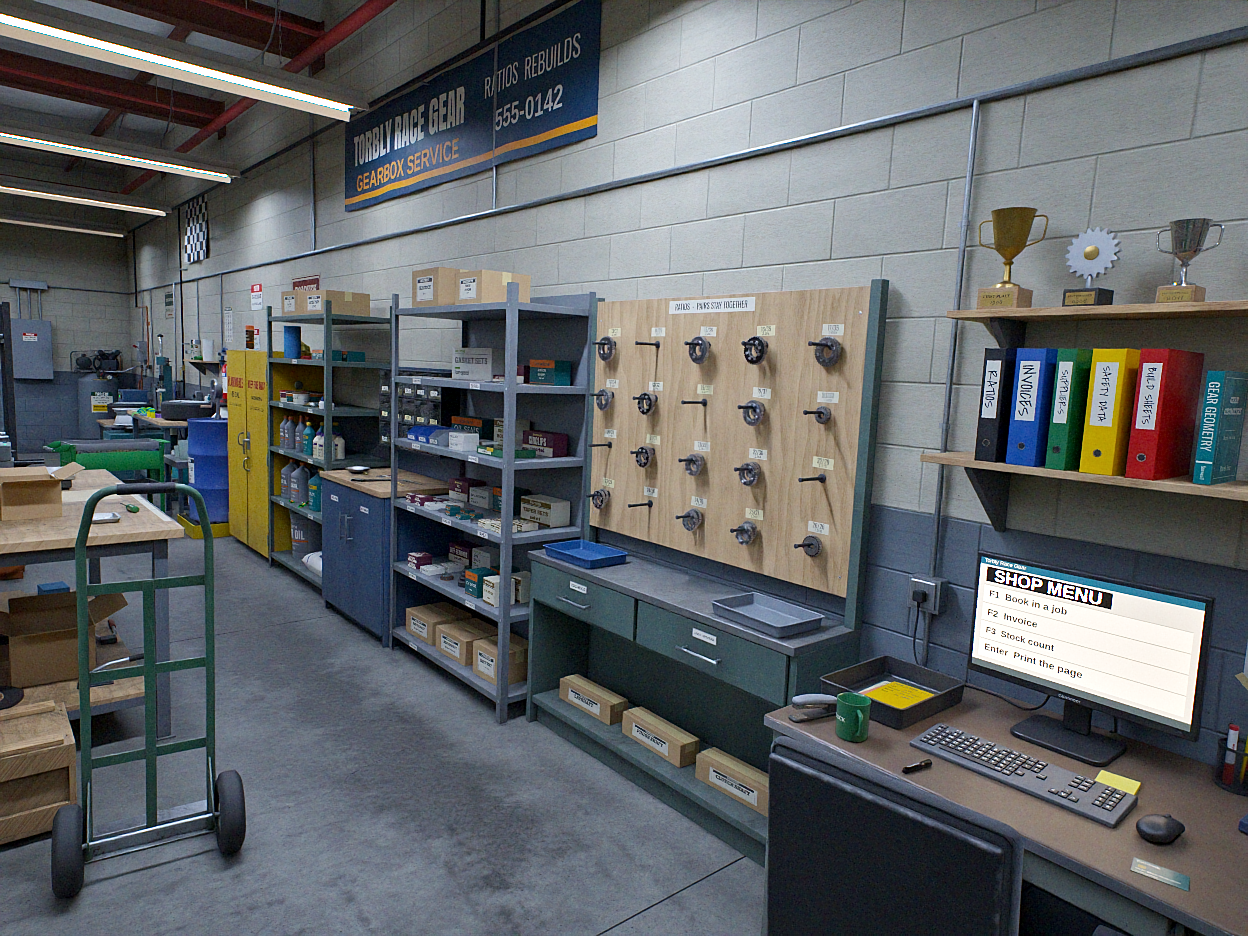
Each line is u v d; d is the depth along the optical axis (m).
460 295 3.900
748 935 2.377
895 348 2.598
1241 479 1.931
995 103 2.328
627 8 3.512
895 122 2.567
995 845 1.200
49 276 11.995
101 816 2.854
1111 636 1.939
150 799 2.673
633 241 3.548
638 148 3.497
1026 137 2.267
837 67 2.721
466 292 3.850
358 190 5.745
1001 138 2.319
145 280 11.625
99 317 12.434
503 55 4.255
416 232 5.138
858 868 1.352
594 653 3.845
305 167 6.578
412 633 4.465
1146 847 1.591
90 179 12.174
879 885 1.329
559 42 3.863
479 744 3.475
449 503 4.261
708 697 3.271
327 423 5.176
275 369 6.096
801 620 2.747
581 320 3.818
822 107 2.772
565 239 3.930
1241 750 1.958
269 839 2.748
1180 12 1.989
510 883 2.563
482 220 4.516
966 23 2.384
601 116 3.679
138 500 3.899
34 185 8.482
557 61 3.880
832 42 2.732
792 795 1.423
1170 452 1.889
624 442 3.554
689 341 3.218
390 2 4.766
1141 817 1.645
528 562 4.263
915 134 2.517
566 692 3.635
